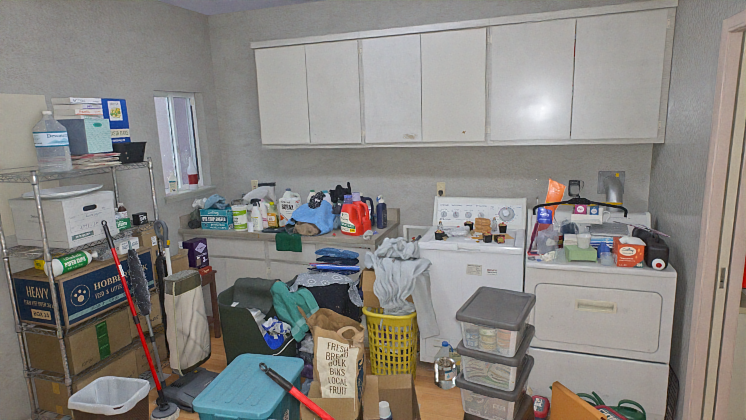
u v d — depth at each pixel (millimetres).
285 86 3690
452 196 3751
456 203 3636
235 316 2880
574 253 2621
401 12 3611
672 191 2735
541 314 2686
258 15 4008
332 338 2181
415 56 3315
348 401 2166
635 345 2551
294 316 2982
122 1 3321
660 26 2811
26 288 2619
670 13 2800
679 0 2736
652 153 3224
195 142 4176
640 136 2952
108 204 2776
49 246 2592
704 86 2277
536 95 3104
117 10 3284
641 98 2912
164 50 3701
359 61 3477
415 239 3834
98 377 2786
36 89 2772
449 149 3688
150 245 3417
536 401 2666
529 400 2428
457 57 3222
